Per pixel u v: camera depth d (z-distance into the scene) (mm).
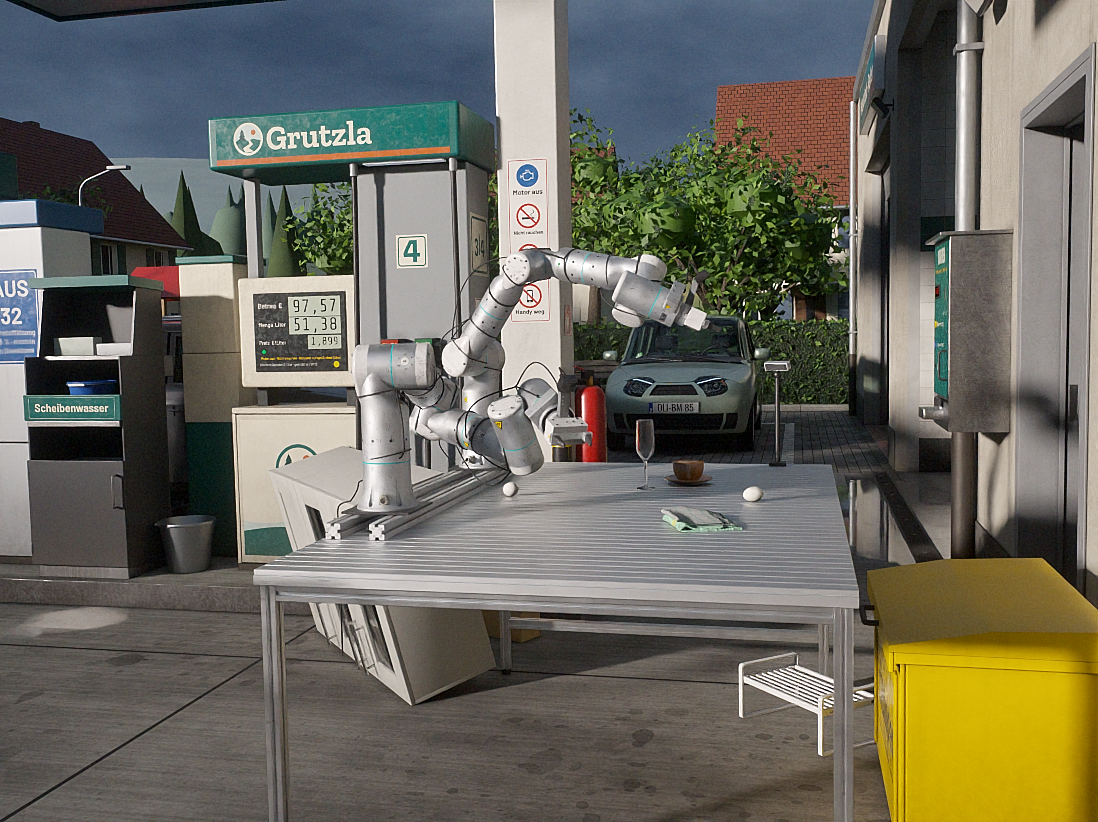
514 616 4591
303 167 5264
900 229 9515
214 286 5807
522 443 2847
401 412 2751
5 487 5817
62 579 5440
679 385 11208
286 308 5465
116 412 5322
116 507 5342
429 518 2894
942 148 9385
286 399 7644
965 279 4470
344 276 5390
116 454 5783
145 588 5297
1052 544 4248
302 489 4244
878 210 13994
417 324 5265
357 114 5115
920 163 9435
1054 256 4165
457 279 5094
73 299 5769
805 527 2656
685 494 3225
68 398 5377
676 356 11952
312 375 5468
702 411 11099
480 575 2202
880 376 14105
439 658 3872
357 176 5188
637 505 3038
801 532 2594
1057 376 4196
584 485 3452
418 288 5250
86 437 5817
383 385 2746
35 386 5511
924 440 9606
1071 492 4217
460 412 3061
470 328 3481
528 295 5156
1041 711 2481
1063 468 4206
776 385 3830
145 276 17536
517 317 5177
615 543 2508
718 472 3698
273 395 5672
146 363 5530
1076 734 2468
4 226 5678
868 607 2998
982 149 5124
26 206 5633
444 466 5290
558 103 5087
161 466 5658
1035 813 2502
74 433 5805
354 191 5180
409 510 2748
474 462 3584
